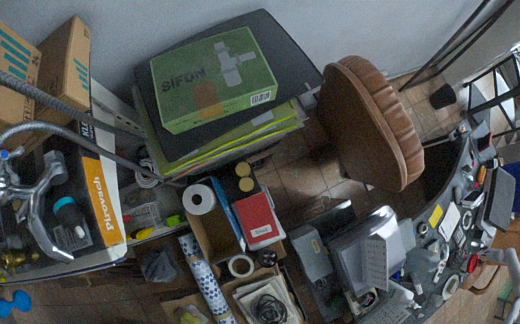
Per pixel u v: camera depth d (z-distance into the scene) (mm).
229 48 375
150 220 774
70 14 248
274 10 513
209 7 426
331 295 946
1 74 82
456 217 820
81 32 267
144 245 801
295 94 433
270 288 719
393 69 1502
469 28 968
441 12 682
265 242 787
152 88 432
